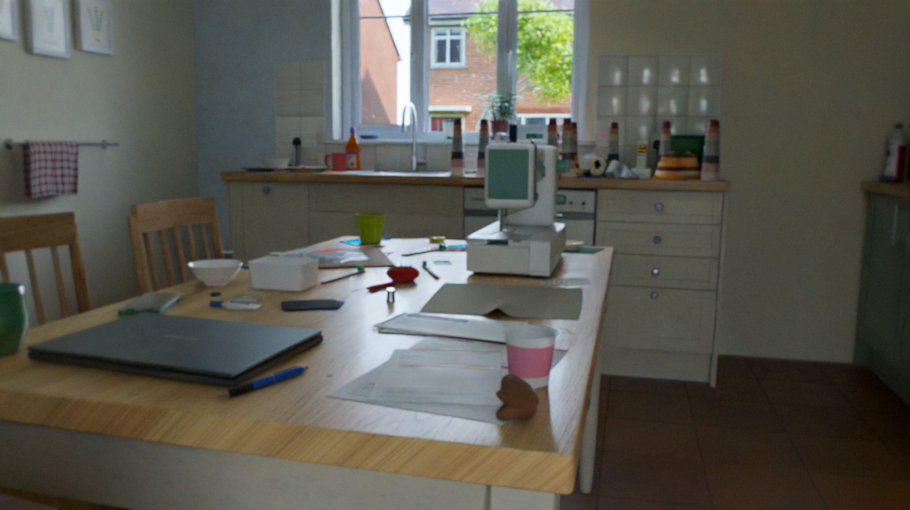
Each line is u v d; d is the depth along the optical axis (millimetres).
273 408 761
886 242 3123
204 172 4230
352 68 4068
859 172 3375
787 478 2247
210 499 804
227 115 4139
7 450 869
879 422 2720
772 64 3400
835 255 3455
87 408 778
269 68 4032
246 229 3598
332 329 1100
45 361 913
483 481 675
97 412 775
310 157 4044
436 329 1088
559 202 1847
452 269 1667
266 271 1391
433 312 1219
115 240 3570
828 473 2283
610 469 2313
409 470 692
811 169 3426
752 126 3463
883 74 3287
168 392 805
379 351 983
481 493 721
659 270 3134
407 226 3379
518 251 1560
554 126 3188
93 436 832
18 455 866
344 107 4094
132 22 3603
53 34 3066
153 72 3789
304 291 1391
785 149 3441
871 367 3396
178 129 4030
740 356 3617
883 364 3238
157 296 1282
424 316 1175
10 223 1507
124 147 3600
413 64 3937
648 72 3539
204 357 878
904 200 2912
